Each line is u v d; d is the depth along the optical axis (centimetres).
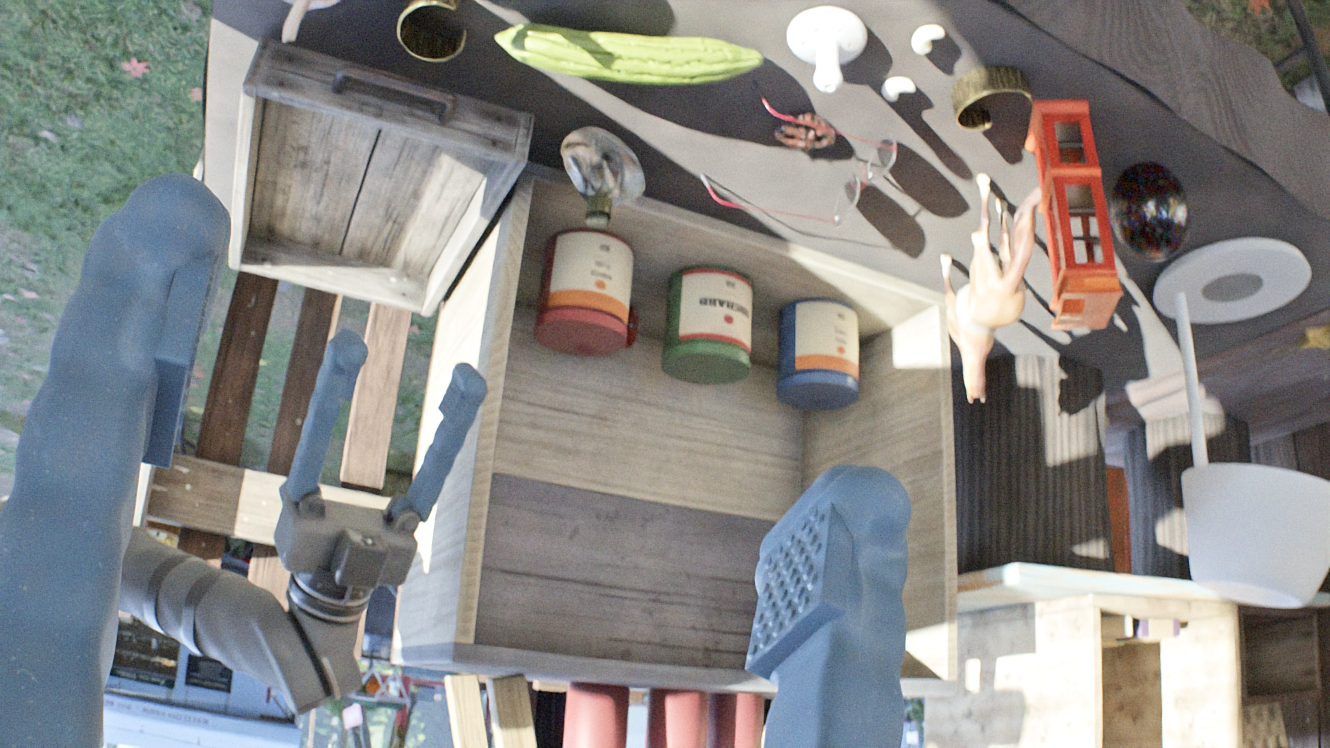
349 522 62.1
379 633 576.0
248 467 507.6
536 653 68.0
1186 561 126.4
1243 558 76.0
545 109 74.5
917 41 62.8
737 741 86.1
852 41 63.2
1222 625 113.2
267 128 75.7
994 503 111.3
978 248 78.3
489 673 83.2
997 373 117.3
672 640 102.3
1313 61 117.9
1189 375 90.4
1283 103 84.1
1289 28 140.7
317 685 62.0
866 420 108.1
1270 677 129.0
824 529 17.1
